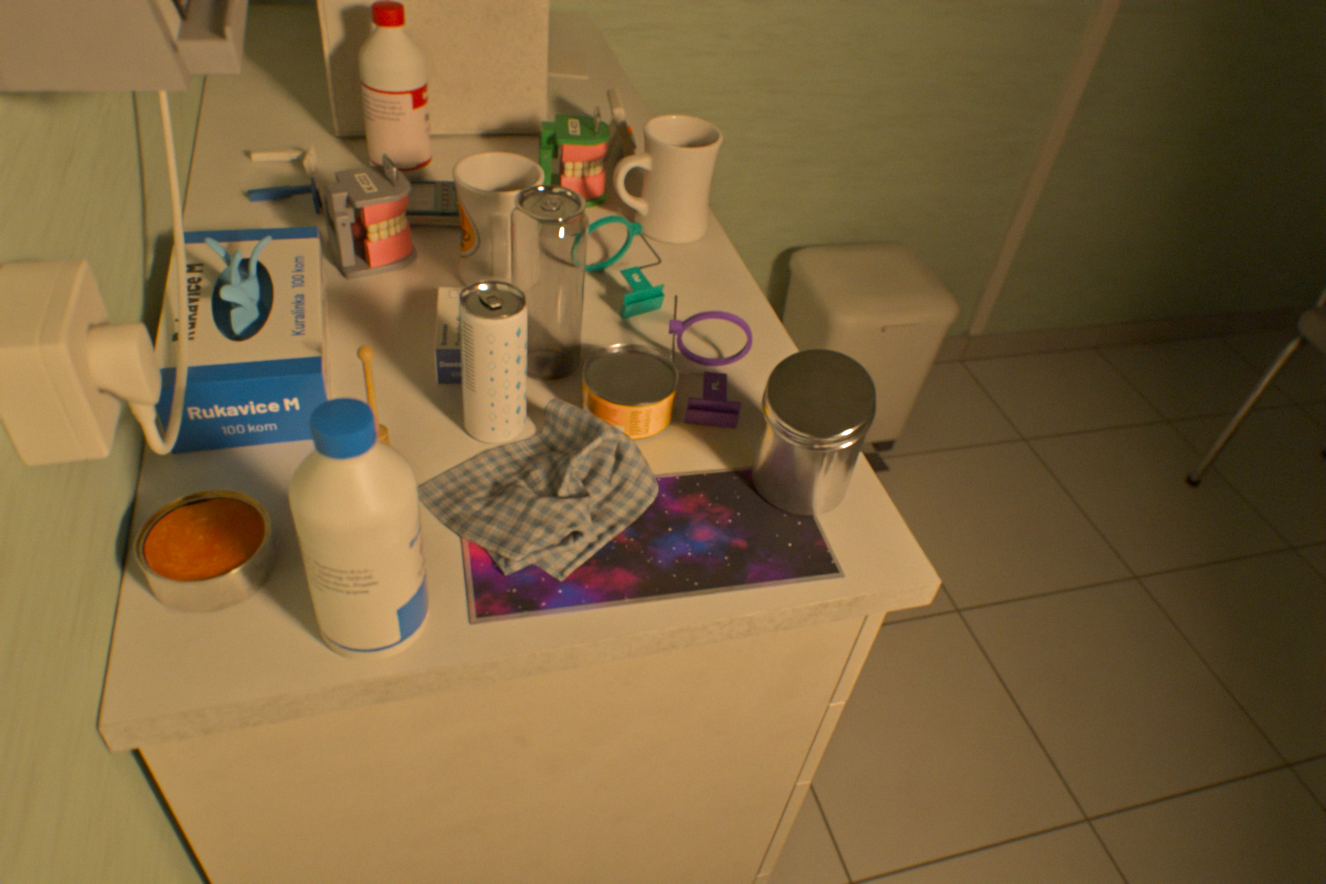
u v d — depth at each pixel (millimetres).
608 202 1132
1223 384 2606
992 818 1560
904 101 1946
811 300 1973
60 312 483
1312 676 1865
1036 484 2201
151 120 914
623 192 1035
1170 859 1542
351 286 942
